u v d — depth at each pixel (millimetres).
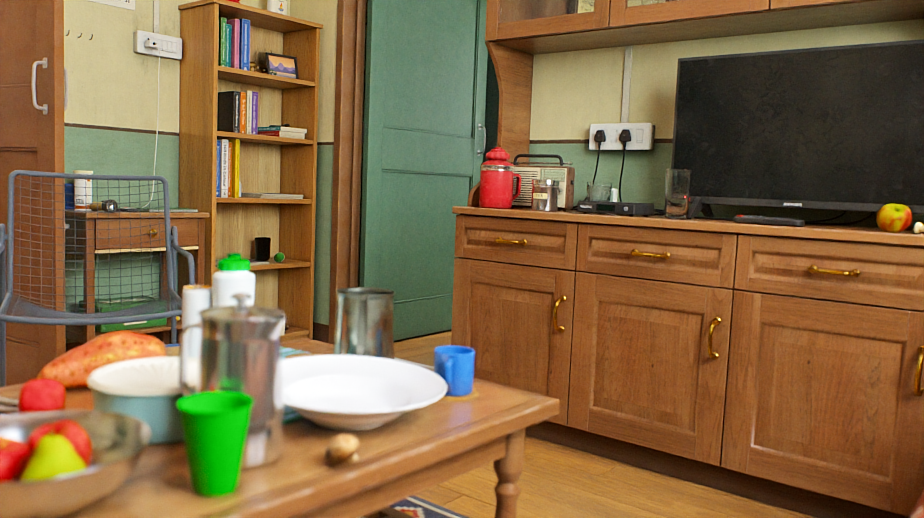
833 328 1826
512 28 2525
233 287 1421
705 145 2216
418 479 1124
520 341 2416
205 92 3148
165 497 852
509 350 2445
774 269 1911
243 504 842
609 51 2613
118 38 3051
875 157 1936
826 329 1836
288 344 1680
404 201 3836
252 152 3580
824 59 2002
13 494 713
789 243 1882
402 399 1198
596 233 2224
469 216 2524
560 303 2314
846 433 1819
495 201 2477
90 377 1052
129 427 908
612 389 2215
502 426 1196
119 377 1095
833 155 1999
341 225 3543
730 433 1998
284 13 3486
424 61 3865
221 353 926
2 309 1860
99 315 2043
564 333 2309
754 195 2134
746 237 1948
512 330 2434
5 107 2568
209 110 3135
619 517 1873
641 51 2538
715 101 2192
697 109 2227
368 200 3612
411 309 3938
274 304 3760
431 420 1176
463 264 2549
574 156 2719
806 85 2033
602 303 2231
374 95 3582
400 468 1015
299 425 1125
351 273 3604
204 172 3179
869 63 1935
